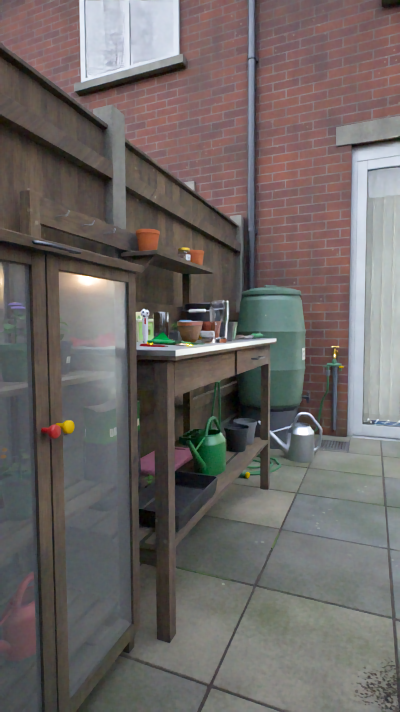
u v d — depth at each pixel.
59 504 0.868
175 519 1.278
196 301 2.859
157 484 1.199
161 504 1.198
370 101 3.269
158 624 1.226
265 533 1.862
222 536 1.837
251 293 3.178
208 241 3.053
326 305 3.487
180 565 1.615
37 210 1.347
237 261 3.655
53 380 0.844
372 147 3.330
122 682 1.082
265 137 3.598
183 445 2.244
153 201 2.183
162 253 1.851
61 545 0.876
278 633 1.253
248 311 3.188
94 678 0.992
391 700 1.026
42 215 1.397
